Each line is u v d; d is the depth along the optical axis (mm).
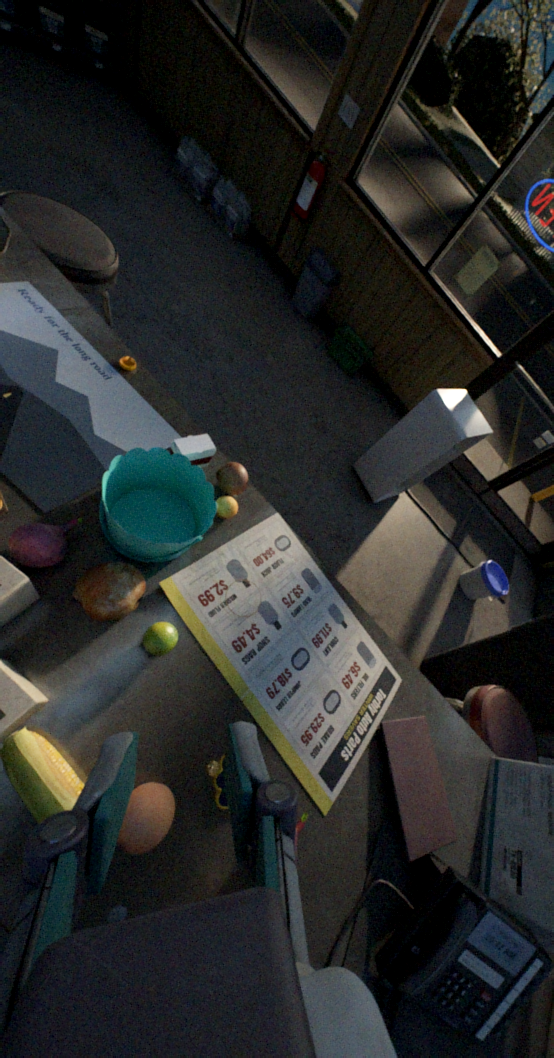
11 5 2503
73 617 509
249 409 2346
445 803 686
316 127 2637
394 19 2138
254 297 2983
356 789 627
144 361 2035
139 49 3044
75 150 2523
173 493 676
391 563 2461
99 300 2048
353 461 2740
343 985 52
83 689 480
